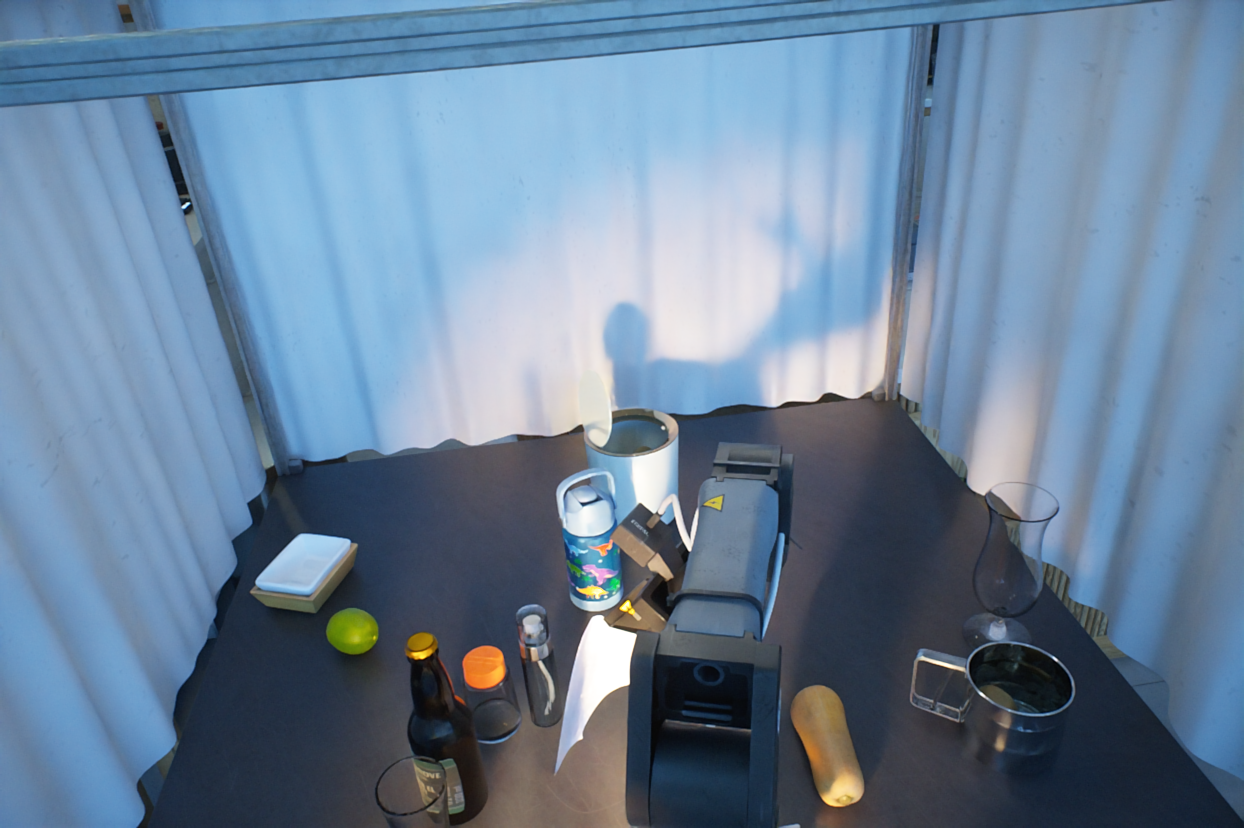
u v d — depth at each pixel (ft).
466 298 4.895
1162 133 3.079
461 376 5.083
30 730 2.787
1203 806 3.012
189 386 4.273
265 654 3.916
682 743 1.795
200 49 1.103
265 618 4.116
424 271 4.845
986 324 4.370
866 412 5.327
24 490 2.842
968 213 4.328
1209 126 2.859
